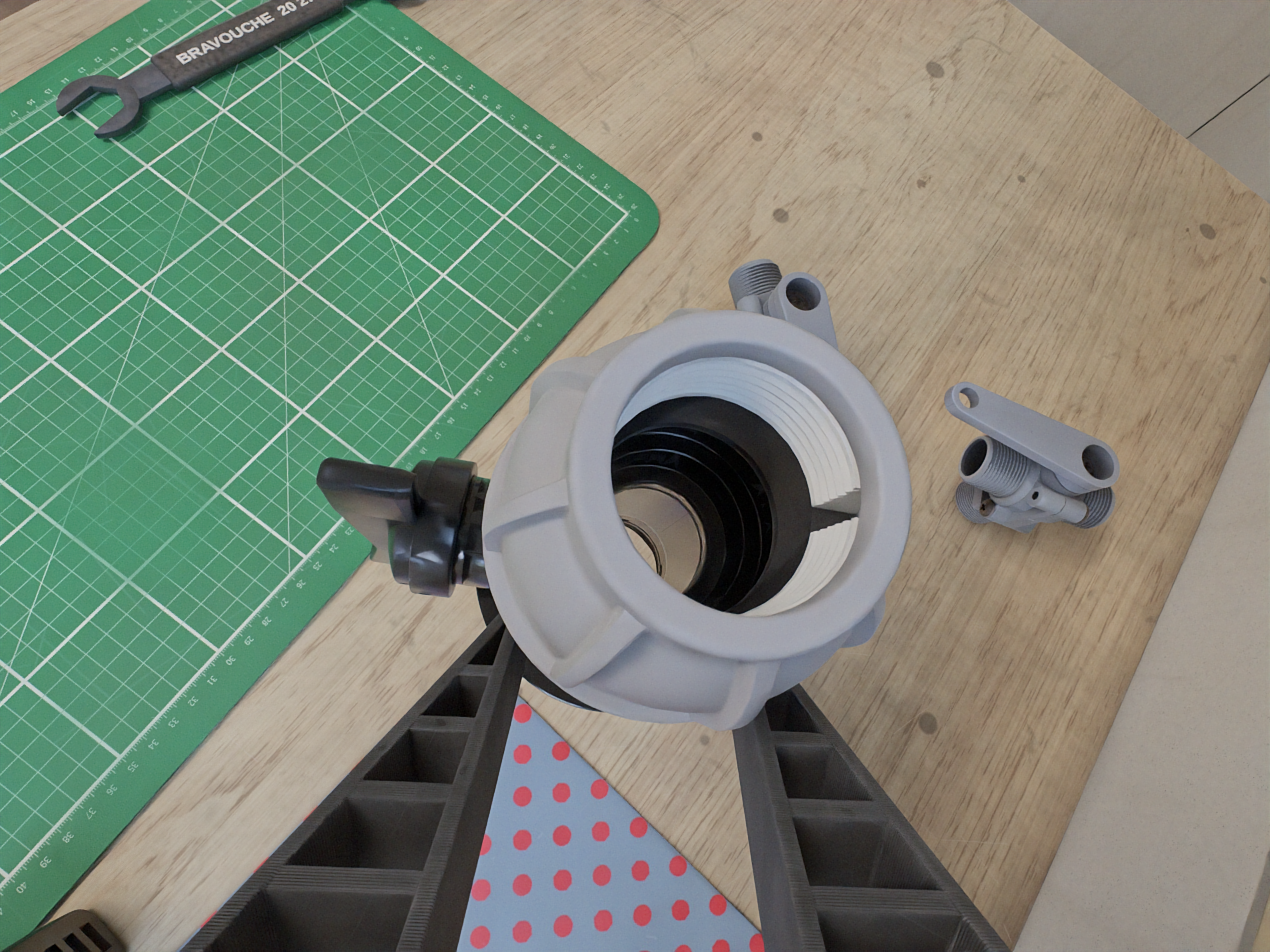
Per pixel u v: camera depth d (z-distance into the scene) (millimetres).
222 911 72
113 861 250
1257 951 219
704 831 292
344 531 298
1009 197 439
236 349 312
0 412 285
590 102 397
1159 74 916
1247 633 322
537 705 294
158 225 323
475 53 392
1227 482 405
